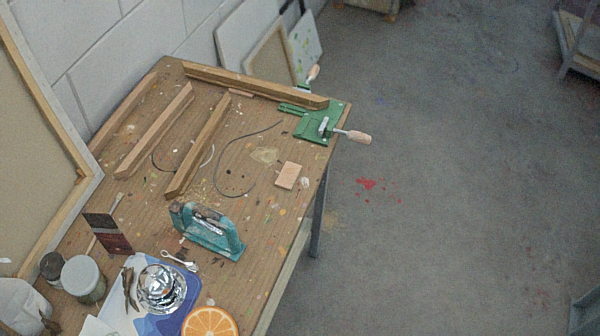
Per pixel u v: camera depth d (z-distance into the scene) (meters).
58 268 0.748
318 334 1.536
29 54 0.686
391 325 1.562
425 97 2.350
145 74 1.196
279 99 1.107
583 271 1.690
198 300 0.788
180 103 1.077
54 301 0.755
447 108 2.305
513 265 1.720
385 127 2.191
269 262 0.845
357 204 1.899
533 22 3.038
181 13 1.265
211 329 0.686
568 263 1.720
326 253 1.748
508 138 2.190
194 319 0.685
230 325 0.694
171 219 0.895
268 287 0.812
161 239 0.864
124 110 1.052
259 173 0.978
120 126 1.055
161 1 1.138
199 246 0.859
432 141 2.146
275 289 1.392
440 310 1.599
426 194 1.943
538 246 1.779
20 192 0.736
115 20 0.976
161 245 0.855
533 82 2.523
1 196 0.689
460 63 2.574
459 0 3.113
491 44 2.750
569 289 1.637
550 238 1.805
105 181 0.947
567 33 2.614
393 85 2.397
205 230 0.860
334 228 1.821
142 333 0.735
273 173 0.979
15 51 0.653
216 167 0.981
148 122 1.065
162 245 0.855
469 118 2.267
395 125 2.203
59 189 0.839
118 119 1.038
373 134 2.157
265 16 1.827
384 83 2.403
